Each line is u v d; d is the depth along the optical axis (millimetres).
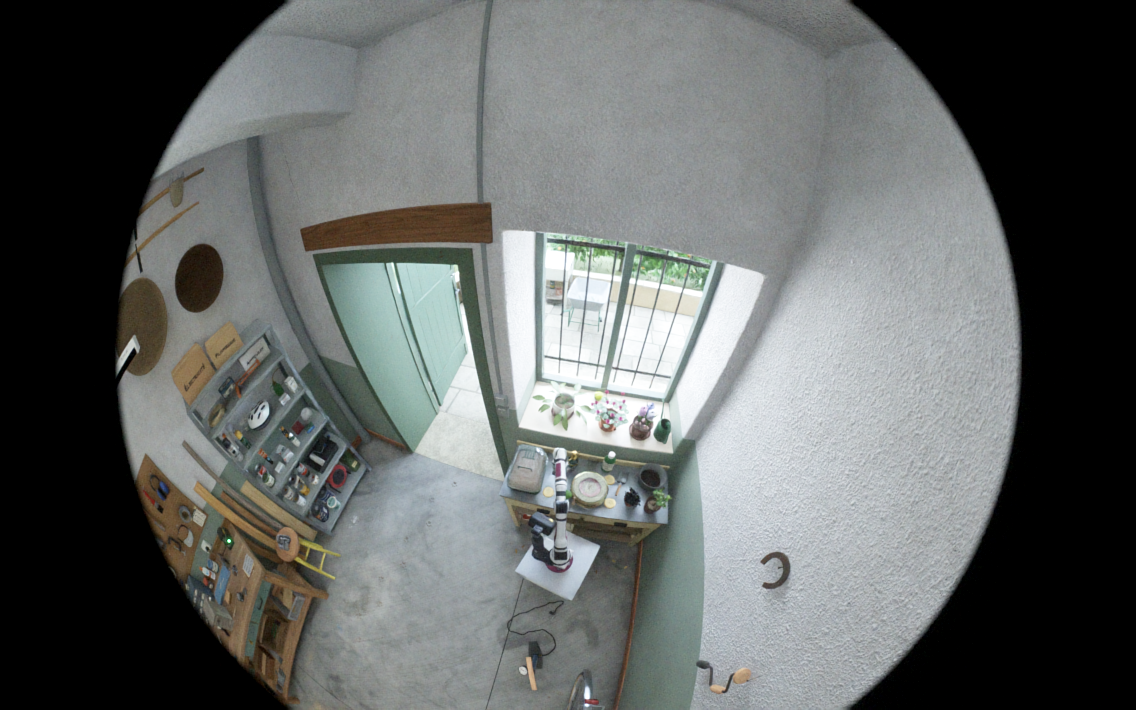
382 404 1918
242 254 827
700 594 789
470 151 728
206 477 496
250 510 852
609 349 1684
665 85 502
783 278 786
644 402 1881
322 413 1567
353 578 1281
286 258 1148
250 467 970
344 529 1607
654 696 542
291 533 1002
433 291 2528
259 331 958
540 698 810
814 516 432
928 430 167
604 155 689
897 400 271
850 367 441
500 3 332
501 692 819
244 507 798
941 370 153
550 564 1150
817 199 542
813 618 238
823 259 557
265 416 1055
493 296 1092
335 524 1610
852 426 400
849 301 454
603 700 800
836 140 364
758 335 952
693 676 463
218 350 647
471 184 807
